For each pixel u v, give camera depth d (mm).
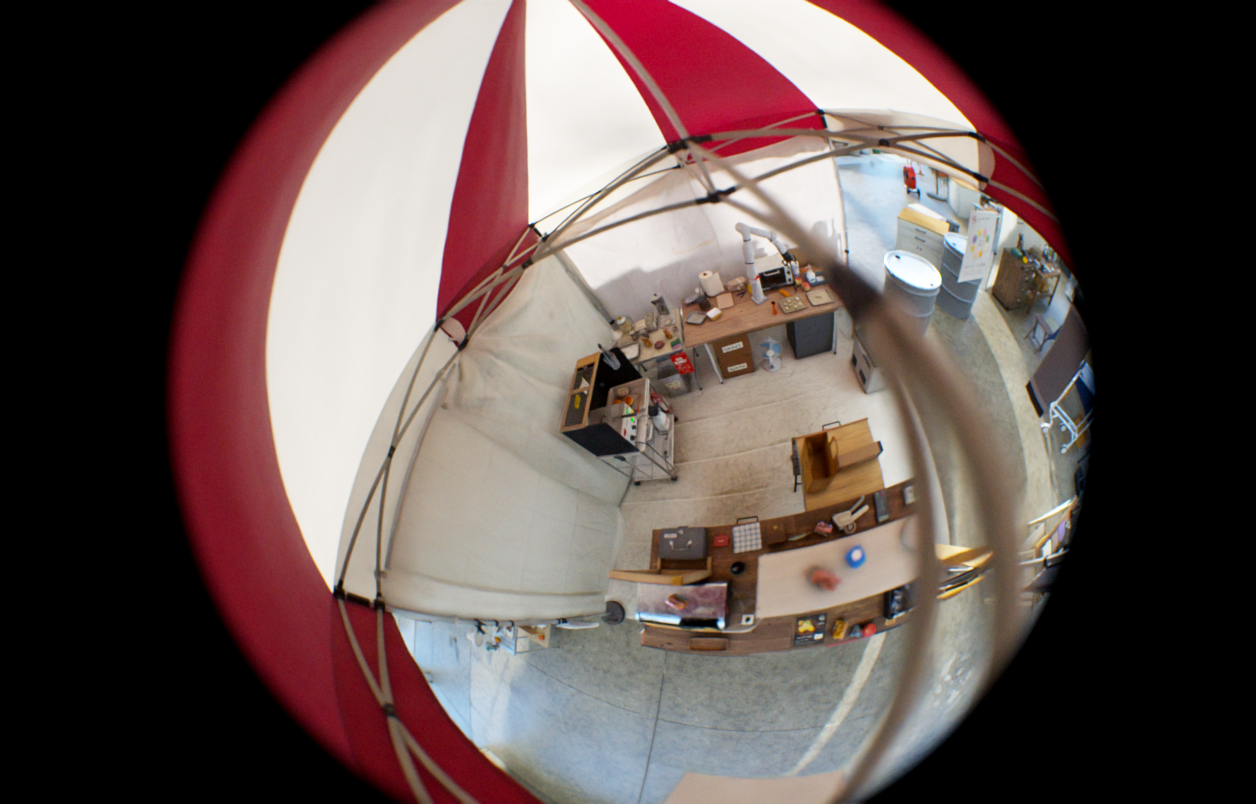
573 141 973
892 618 347
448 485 1120
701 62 414
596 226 2101
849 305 120
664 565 1244
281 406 178
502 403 1549
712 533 1224
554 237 813
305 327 222
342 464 495
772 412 2150
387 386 817
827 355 2065
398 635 361
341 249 247
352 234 258
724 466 2146
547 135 844
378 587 492
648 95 684
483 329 1508
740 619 850
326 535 344
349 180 152
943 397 51
